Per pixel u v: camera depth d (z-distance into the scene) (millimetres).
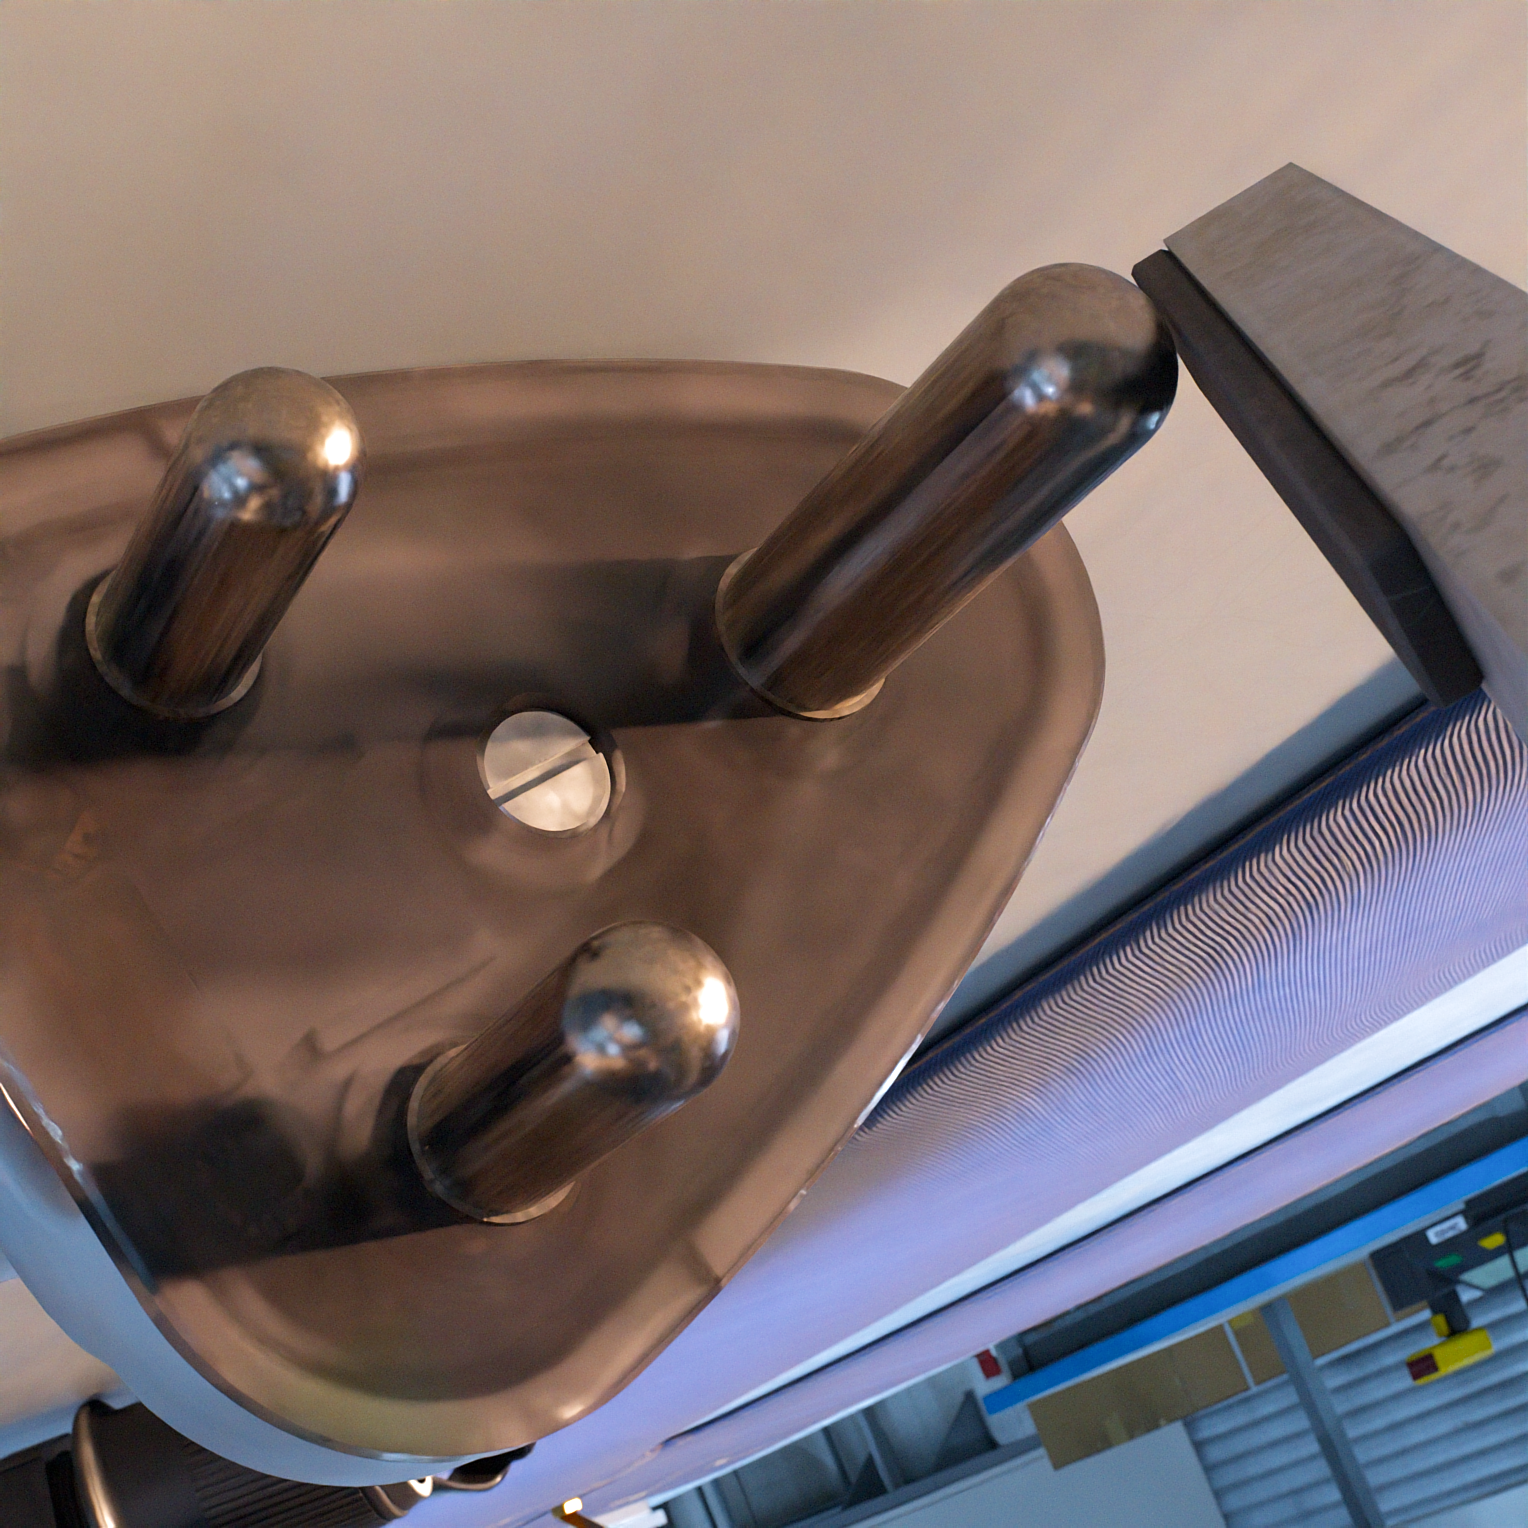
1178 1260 2855
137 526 99
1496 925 440
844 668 116
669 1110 90
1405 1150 2558
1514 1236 2828
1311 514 88
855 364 137
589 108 103
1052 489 102
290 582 96
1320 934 363
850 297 129
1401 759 277
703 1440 974
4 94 87
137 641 101
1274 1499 7406
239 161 97
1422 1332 6832
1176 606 202
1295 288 96
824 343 133
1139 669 215
